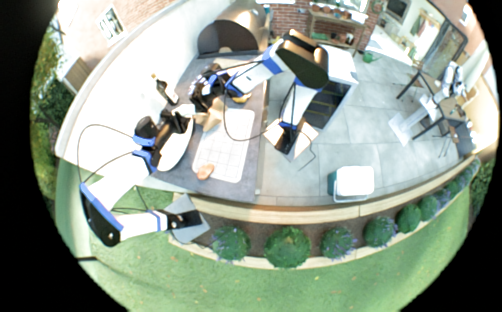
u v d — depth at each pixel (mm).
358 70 2162
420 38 2071
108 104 349
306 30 2391
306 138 590
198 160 573
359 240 662
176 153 575
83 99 209
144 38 489
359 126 1581
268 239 664
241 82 370
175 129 424
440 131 1324
